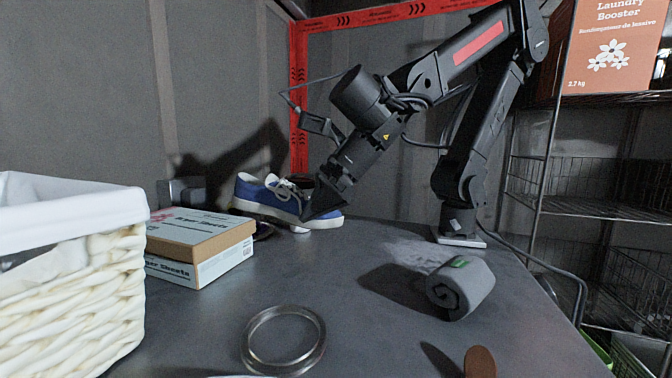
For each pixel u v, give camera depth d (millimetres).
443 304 256
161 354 208
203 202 618
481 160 425
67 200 155
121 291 195
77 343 173
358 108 317
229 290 299
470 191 405
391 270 352
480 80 453
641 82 557
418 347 220
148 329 236
